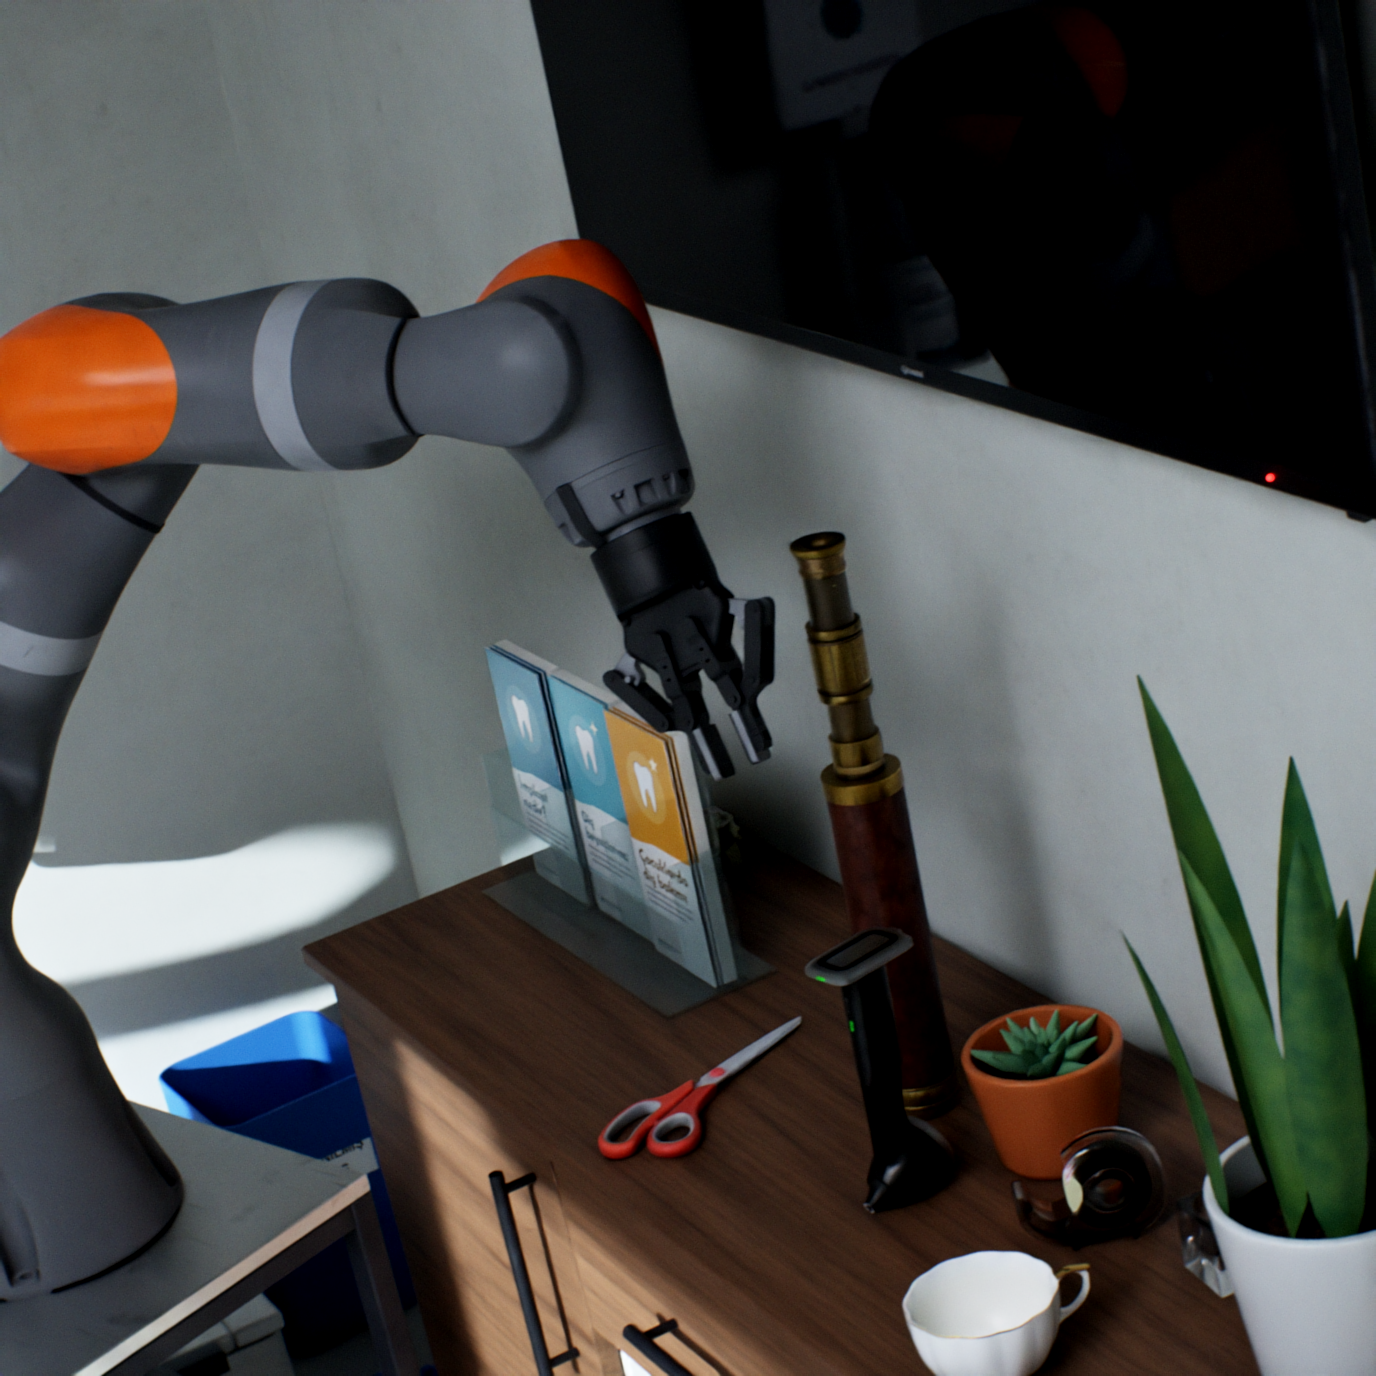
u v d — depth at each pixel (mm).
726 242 2388
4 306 3348
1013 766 2413
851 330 2270
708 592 2209
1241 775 2144
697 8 2303
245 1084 3646
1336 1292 1850
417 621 3437
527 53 2725
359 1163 3520
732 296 2410
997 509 2306
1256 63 1764
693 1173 2313
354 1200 2708
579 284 2196
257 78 3309
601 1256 2427
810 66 2192
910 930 2269
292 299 2304
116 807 3542
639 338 2207
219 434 2322
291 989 3697
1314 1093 1806
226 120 3417
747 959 2609
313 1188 2708
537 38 2551
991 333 2108
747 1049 2452
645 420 2202
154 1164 2739
